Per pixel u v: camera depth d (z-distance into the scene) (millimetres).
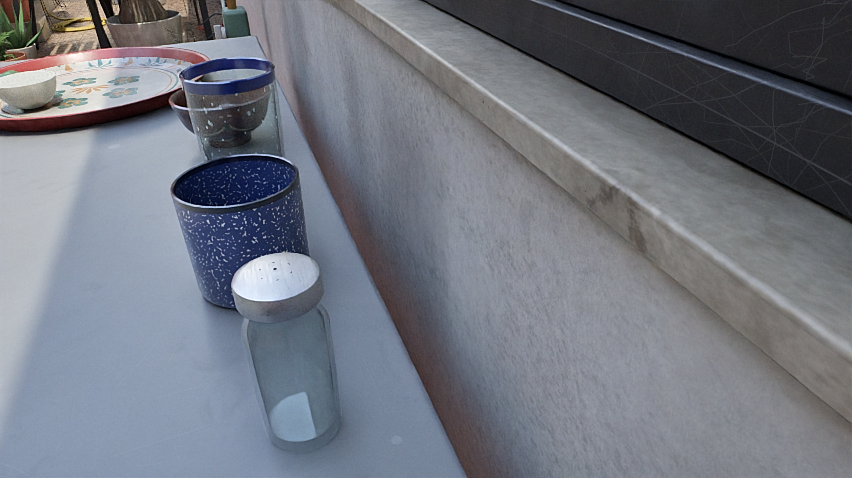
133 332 403
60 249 496
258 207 382
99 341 396
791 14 189
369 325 401
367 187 673
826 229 177
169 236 508
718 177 208
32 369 375
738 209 189
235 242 388
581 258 258
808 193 189
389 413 336
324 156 955
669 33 242
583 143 236
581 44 290
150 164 637
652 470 238
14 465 314
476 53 354
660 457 231
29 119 707
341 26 637
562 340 290
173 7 5583
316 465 308
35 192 588
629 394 243
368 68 559
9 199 577
